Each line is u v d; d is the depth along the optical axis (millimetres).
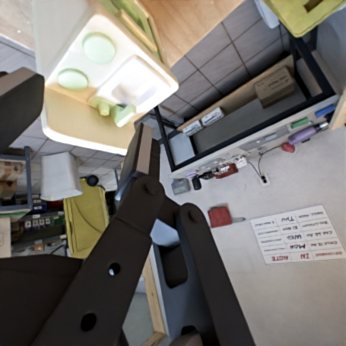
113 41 105
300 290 1452
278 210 1574
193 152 2133
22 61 1049
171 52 229
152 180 67
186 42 222
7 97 58
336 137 1367
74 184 2049
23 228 3121
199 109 2053
